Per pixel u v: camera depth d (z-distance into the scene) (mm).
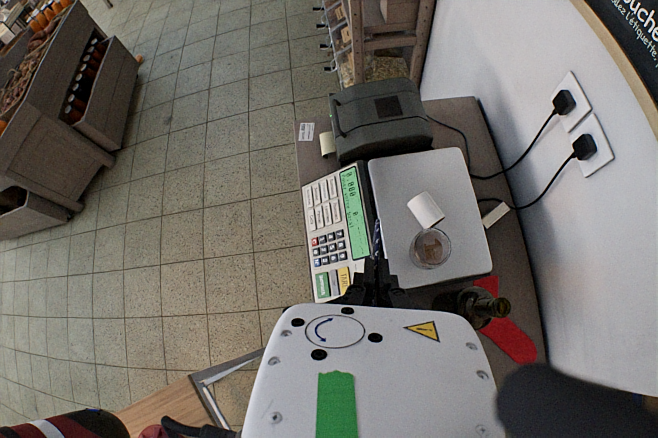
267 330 1433
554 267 559
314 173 780
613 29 259
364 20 1036
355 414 82
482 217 678
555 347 554
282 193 1632
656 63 203
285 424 81
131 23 2445
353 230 618
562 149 481
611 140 344
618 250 359
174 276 1574
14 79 1195
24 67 1153
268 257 1540
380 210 595
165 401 646
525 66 533
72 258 1709
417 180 603
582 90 381
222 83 1936
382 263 210
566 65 405
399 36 1061
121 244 1680
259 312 1464
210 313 1491
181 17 2295
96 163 1735
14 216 1431
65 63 1354
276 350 116
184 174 1756
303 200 724
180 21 2275
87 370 1466
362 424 79
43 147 1321
